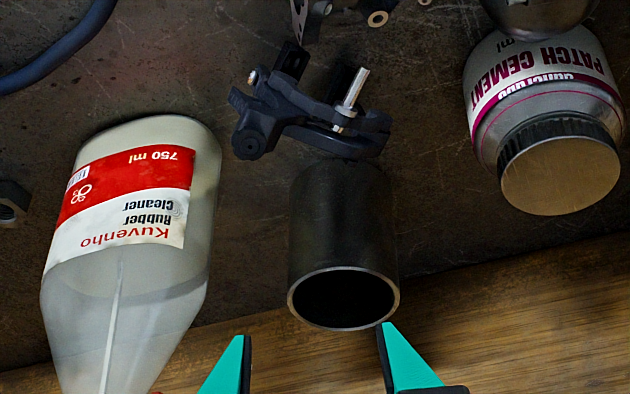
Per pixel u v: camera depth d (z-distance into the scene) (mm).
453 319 611
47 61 481
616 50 490
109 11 459
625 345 550
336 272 570
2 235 615
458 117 529
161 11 471
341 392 607
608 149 423
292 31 481
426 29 480
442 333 607
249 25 478
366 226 517
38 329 704
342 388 609
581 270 598
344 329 541
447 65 499
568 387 546
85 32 468
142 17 474
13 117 530
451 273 638
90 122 533
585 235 613
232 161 558
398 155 554
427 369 232
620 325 560
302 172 560
